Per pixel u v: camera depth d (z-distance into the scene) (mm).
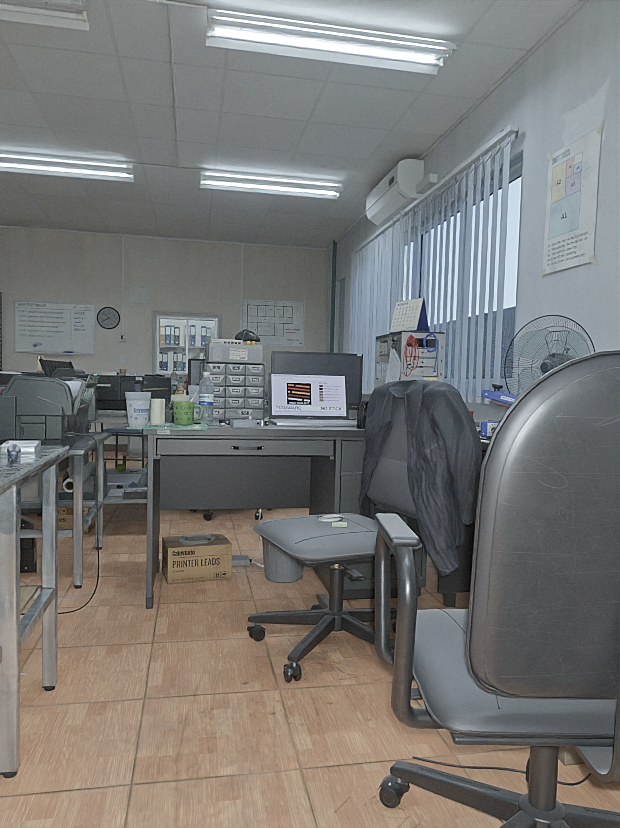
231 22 2998
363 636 2114
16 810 1362
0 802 1386
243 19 2949
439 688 1063
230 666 2075
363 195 6029
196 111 4242
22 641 1514
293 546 1971
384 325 5623
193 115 4307
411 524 2342
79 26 3055
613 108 2702
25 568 2981
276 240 8047
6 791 1423
